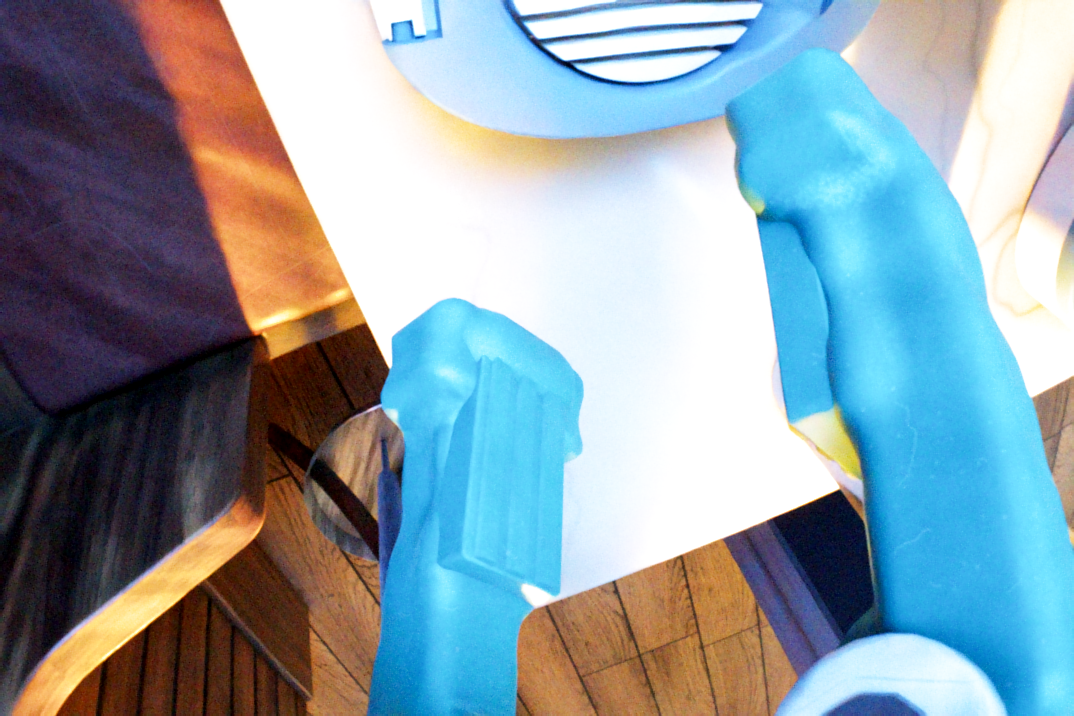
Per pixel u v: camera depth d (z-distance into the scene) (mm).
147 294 516
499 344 112
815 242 74
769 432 309
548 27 177
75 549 444
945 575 51
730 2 185
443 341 110
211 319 537
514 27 175
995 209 274
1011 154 262
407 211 231
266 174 492
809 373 68
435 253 240
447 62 175
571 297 257
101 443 528
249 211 502
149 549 426
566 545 319
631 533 323
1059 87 250
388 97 212
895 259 68
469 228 237
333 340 1114
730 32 185
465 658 91
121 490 478
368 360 1143
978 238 280
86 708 675
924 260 66
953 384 57
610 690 1732
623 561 332
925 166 71
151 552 423
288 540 1295
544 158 230
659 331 272
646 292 262
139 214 486
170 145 467
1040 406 1548
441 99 179
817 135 73
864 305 68
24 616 408
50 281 494
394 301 245
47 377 531
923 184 70
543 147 228
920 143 252
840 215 74
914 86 240
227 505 438
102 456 515
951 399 57
